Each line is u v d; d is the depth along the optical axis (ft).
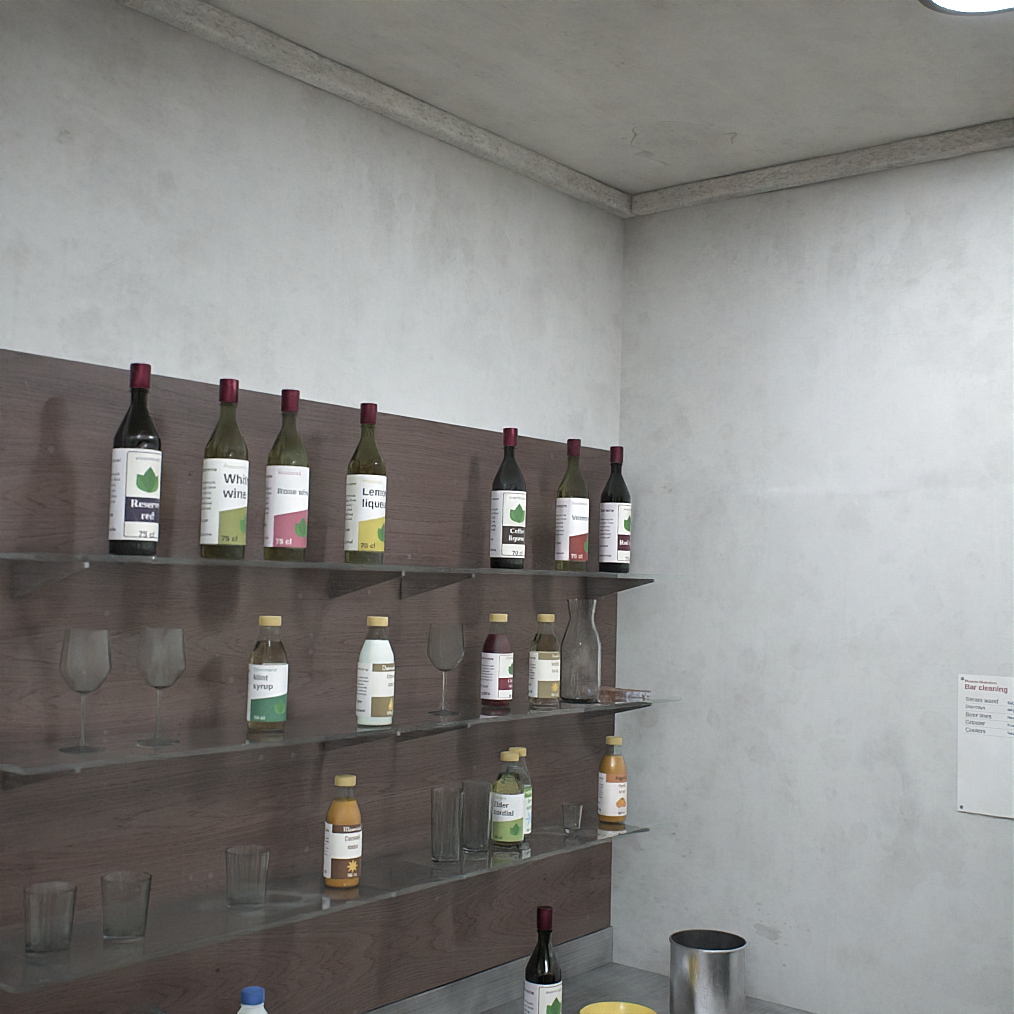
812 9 7.361
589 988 10.019
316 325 8.318
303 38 7.946
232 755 7.634
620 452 10.223
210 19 7.474
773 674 10.023
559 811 10.194
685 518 10.609
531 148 9.868
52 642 6.714
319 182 8.356
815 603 9.836
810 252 10.038
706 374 10.565
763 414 10.213
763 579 10.126
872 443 9.623
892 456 9.519
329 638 8.264
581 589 10.472
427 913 8.961
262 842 7.806
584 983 10.140
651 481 10.841
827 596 9.778
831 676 9.719
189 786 7.387
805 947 9.721
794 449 10.024
